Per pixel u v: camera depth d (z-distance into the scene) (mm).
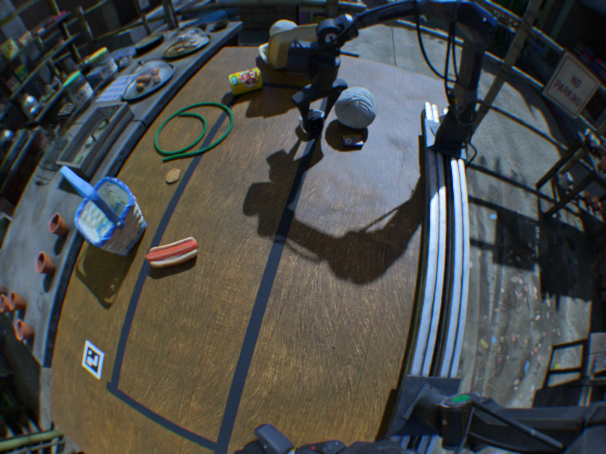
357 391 419
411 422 347
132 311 470
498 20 2215
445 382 378
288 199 594
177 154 659
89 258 518
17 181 1156
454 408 243
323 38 384
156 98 784
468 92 455
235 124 704
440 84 846
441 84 847
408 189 612
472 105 473
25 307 414
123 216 445
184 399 397
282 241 550
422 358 413
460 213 548
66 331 423
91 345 420
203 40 942
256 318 480
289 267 526
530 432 97
